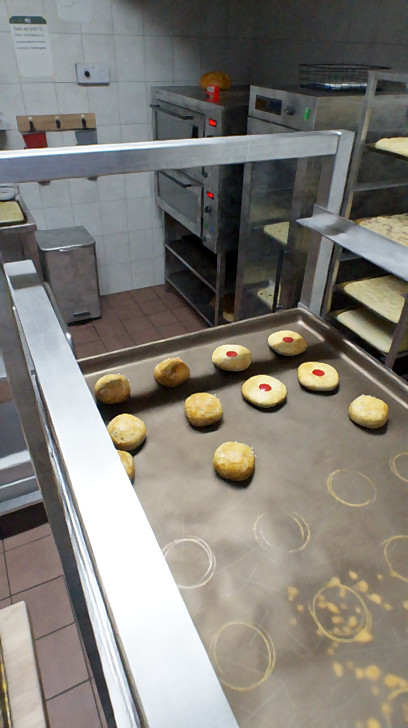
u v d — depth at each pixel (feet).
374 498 1.418
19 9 8.551
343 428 1.668
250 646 1.066
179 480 1.456
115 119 10.281
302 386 1.861
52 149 1.441
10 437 6.268
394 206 7.549
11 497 6.215
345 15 8.182
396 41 7.407
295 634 1.090
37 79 9.249
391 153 5.483
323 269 2.179
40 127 9.653
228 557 1.246
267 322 2.210
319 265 2.153
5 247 10.711
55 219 10.870
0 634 2.721
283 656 1.051
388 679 1.009
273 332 2.194
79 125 9.957
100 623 1.571
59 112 9.728
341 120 6.239
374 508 1.387
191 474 1.477
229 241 8.991
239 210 8.715
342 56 8.461
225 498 1.404
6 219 8.548
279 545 1.279
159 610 0.653
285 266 7.441
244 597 1.159
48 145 9.971
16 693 2.482
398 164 7.103
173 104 9.278
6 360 1.706
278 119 6.719
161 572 0.699
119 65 9.751
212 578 1.197
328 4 8.472
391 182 6.378
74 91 9.644
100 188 10.944
